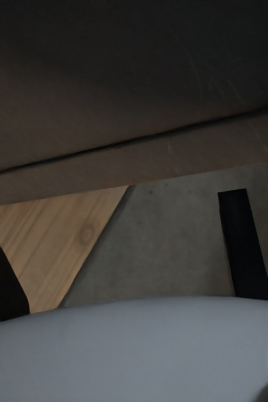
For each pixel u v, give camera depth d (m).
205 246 1.822
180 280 1.749
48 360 0.062
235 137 0.125
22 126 0.162
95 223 0.386
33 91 0.148
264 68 0.110
